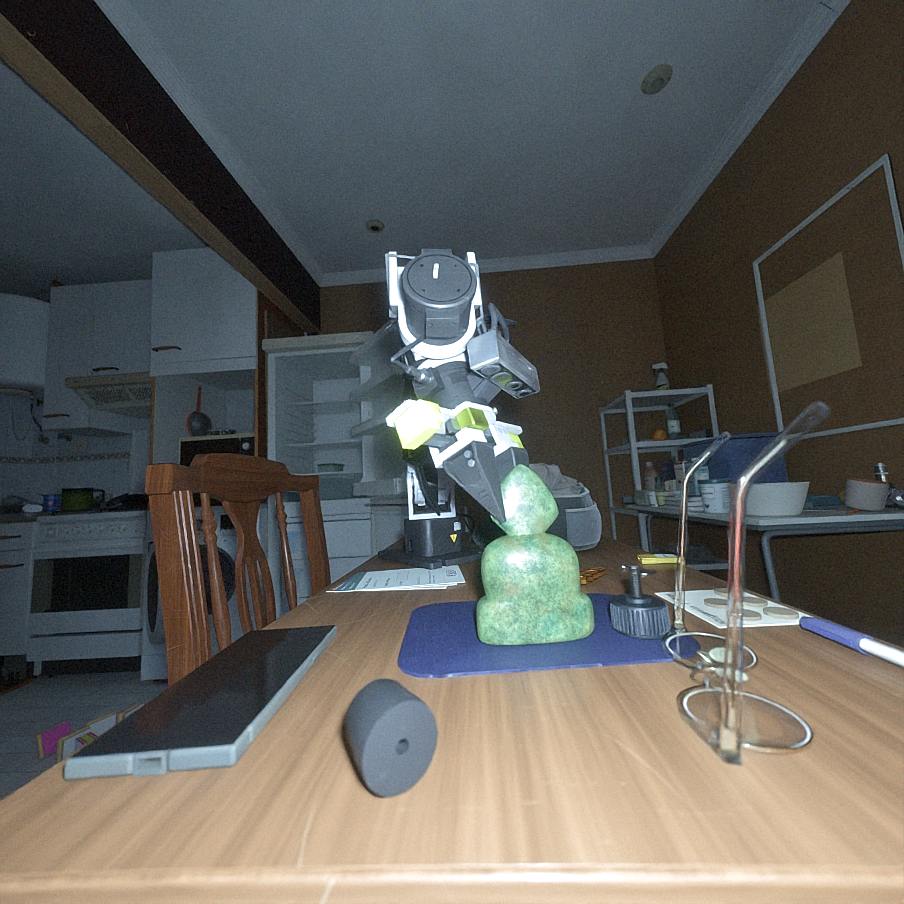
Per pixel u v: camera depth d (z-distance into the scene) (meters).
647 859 0.118
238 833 0.136
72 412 2.379
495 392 0.338
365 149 1.754
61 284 2.536
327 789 0.153
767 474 1.523
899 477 1.200
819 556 1.497
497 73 1.468
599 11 1.299
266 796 0.151
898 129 1.151
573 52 1.414
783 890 0.111
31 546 2.058
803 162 1.464
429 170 1.887
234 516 0.679
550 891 0.114
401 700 0.153
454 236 2.385
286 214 2.125
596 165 1.917
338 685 0.235
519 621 0.274
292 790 0.153
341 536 1.961
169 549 0.488
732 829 0.127
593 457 2.508
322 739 0.184
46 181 1.843
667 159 1.909
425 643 0.287
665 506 1.549
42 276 2.573
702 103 1.637
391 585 0.472
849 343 1.327
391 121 1.631
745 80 1.555
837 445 1.393
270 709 0.202
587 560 0.565
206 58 1.370
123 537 2.080
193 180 1.523
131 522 2.058
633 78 1.518
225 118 1.583
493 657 0.257
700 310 2.149
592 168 1.933
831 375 1.400
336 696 0.222
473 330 0.326
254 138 1.674
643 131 1.748
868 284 1.256
